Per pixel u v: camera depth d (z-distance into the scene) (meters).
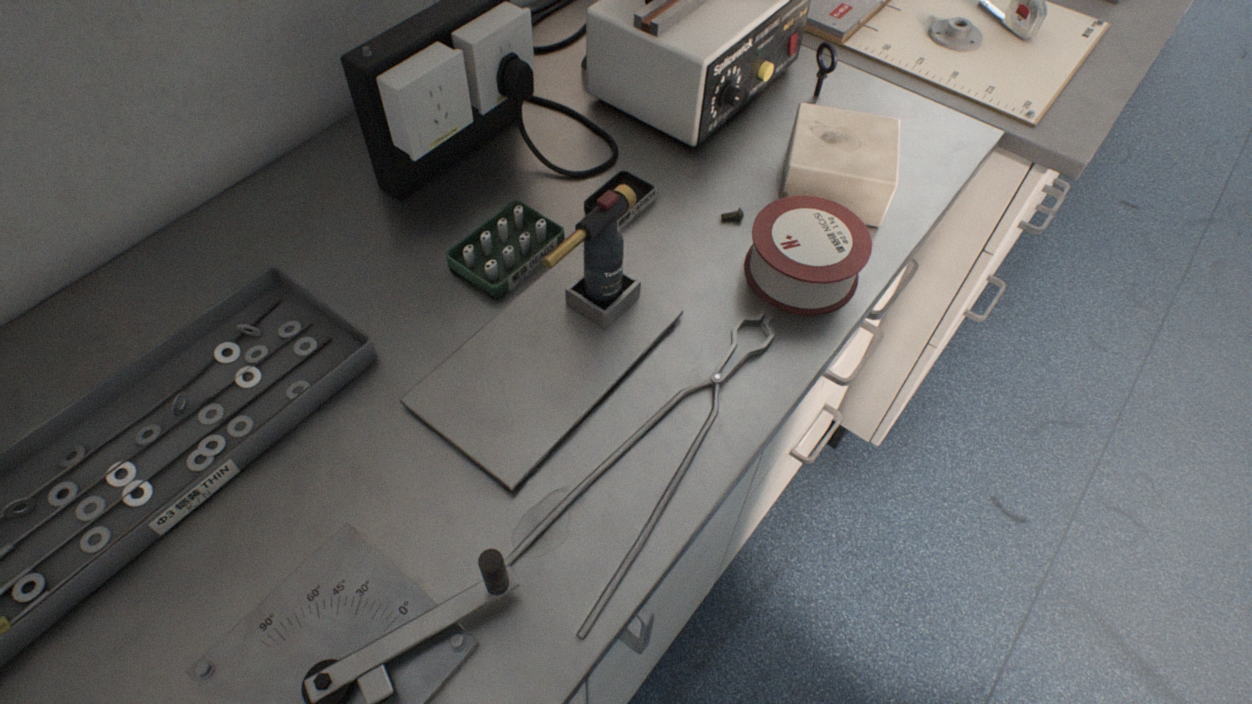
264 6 0.792
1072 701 1.349
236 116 0.832
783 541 1.517
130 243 0.811
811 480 1.598
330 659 0.548
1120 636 1.418
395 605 0.582
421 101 0.750
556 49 1.044
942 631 1.418
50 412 0.689
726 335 0.755
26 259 0.734
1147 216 2.094
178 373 0.713
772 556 1.498
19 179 0.692
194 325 0.720
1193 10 2.737
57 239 0.748
